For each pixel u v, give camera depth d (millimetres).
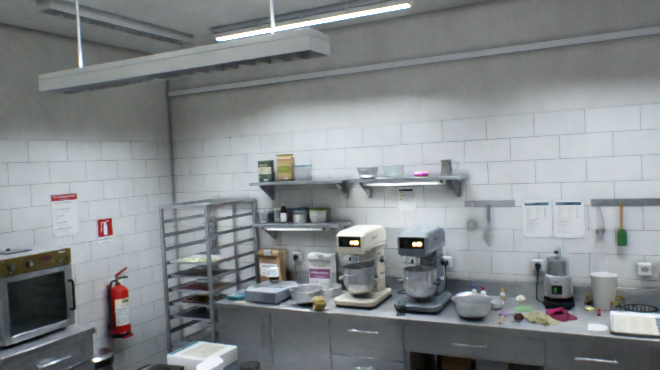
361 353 3513
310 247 4407
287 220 4489
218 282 4458
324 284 4139
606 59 3403
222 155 4743
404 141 4008
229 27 3954
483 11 3713
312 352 3674
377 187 4123
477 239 3813
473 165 3797
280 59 1621
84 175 4169
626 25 3344
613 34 3352
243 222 4685
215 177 4790
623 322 3046
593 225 3484
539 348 3028
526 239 3669
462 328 3182
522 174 3657
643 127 3332
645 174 3341
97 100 4297
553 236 3593
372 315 3443
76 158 4111
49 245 3898
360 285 3642
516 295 3700
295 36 1511
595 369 2908
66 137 4046
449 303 3635
